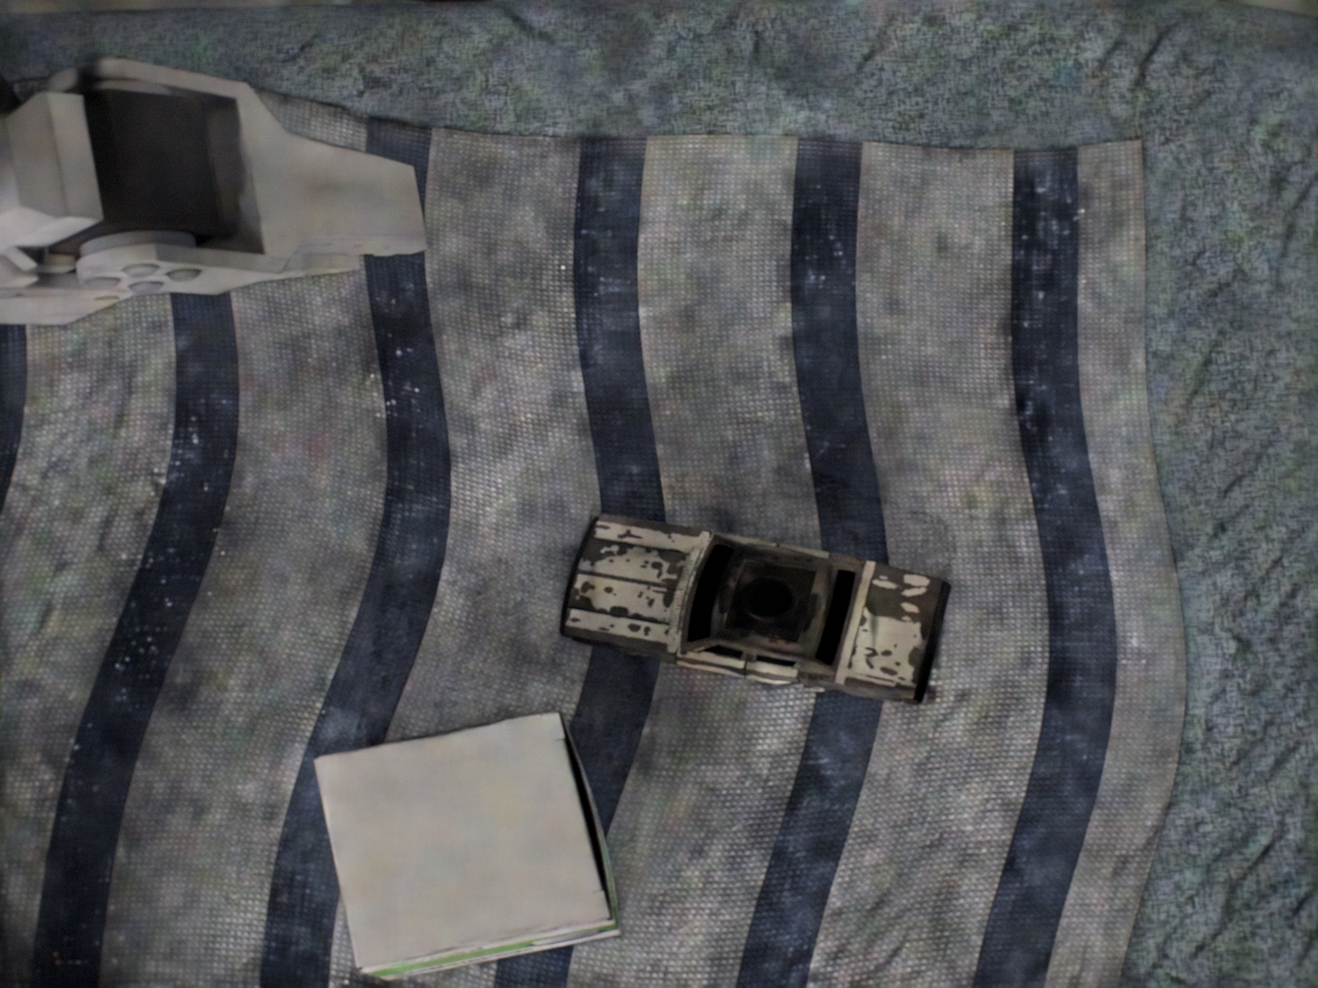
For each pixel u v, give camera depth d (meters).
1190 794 0.482
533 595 0.500
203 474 0.512
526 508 0.508
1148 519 0.503
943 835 0.479
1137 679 0.490
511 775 0.443
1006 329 0.520
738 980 0.469
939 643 0.494
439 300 0.526
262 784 0.486
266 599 0.501
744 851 0.479
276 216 0.414
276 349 0.523
